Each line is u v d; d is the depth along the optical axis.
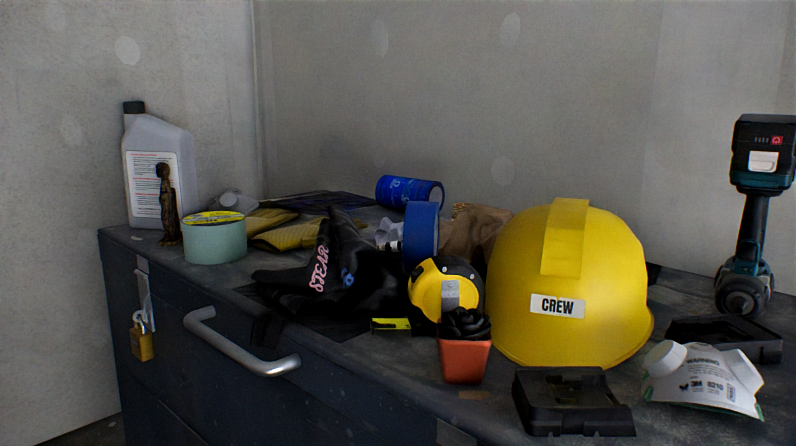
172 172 1.153
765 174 0.710
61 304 1.622
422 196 1.290
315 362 0.697
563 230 0.667
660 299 0.833
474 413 0.552
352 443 0.671
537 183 1.240
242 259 1.008
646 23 1.024
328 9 1.620
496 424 0.535
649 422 0.538
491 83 1.278
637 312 0.684
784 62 0.890
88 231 1.639
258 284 0.839
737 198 0.970
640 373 0.627
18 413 1.593
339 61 1.626
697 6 0.961
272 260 1.003
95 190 1.633
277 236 1.067
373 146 1.588
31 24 1.453
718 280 0.792
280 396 0.773
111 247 1.159
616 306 0.657
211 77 1.821
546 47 1.169
